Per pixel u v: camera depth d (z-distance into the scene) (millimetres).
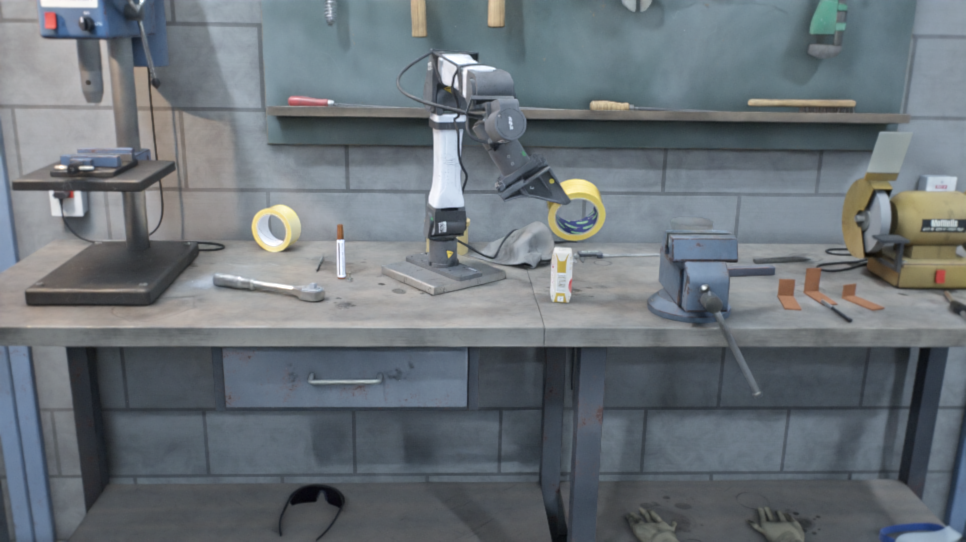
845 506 2314
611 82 2169
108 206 2223
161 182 2212
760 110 2204
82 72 1722
